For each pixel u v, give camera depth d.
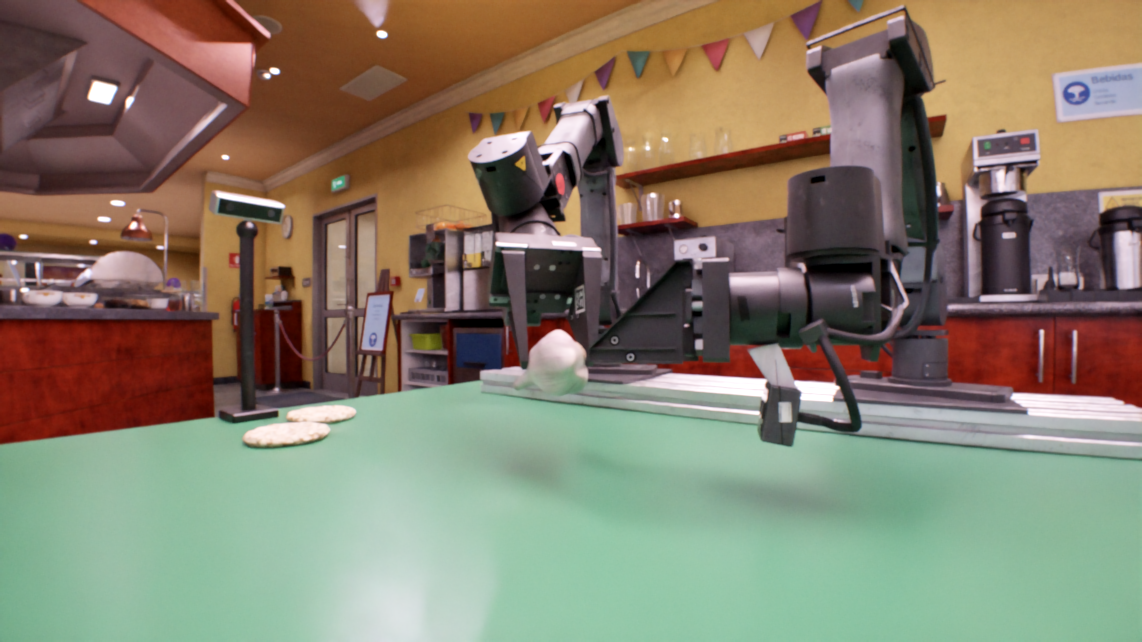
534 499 0.343
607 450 0.476
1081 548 0.230
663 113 2.845
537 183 0.465
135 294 2.142
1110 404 0.441
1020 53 1.802
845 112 0.387
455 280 3.358
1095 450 0.388
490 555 0.258
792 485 0.364
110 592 0.201
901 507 0.310
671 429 0.566
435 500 0.340
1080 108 1.681
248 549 0.255
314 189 5.569
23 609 0.177
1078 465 0.370
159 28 1.568
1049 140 1.762
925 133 0.414
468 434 0.544
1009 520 0.276
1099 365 1.266
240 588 0.215
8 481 0.330
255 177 6.185
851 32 2.214
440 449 0.479
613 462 0.435
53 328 1.392
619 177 2.788
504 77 3.611
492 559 0.254
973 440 0.450
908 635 0.178
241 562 0.240
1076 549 0.230
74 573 0.213
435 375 3.310
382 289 3.975
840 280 0.312
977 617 0.184
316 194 5.536
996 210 1.575
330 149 5.204
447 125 4.060
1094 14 1.617
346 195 5.101
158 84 2.388
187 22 1.699
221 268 6.031
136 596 0.200
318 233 5.625
